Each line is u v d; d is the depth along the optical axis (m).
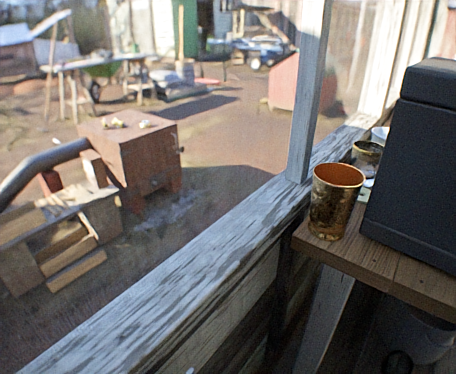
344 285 0.609
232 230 0.457
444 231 0.386
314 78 0.472
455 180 0.351
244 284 0.591
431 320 1.002
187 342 0.466
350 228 0.522
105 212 1.631
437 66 0.365
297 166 0.569
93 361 0.270
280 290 0.775
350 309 1.072
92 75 4.624
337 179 0.505
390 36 0.889
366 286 1.167
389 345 0.909
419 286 0.401
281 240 0.689
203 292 0.353
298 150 0.551
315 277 1.310
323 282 0.645
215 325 0.538
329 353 0.920
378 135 0.774
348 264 0.458
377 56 0.943
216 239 0.438
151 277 0.372
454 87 0.311
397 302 0.861
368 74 0.940
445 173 0.357
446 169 0.354
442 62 0.431
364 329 0.994
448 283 0.403
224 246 0.425
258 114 4.010
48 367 0.259
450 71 0.329
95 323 0.309
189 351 0.484
